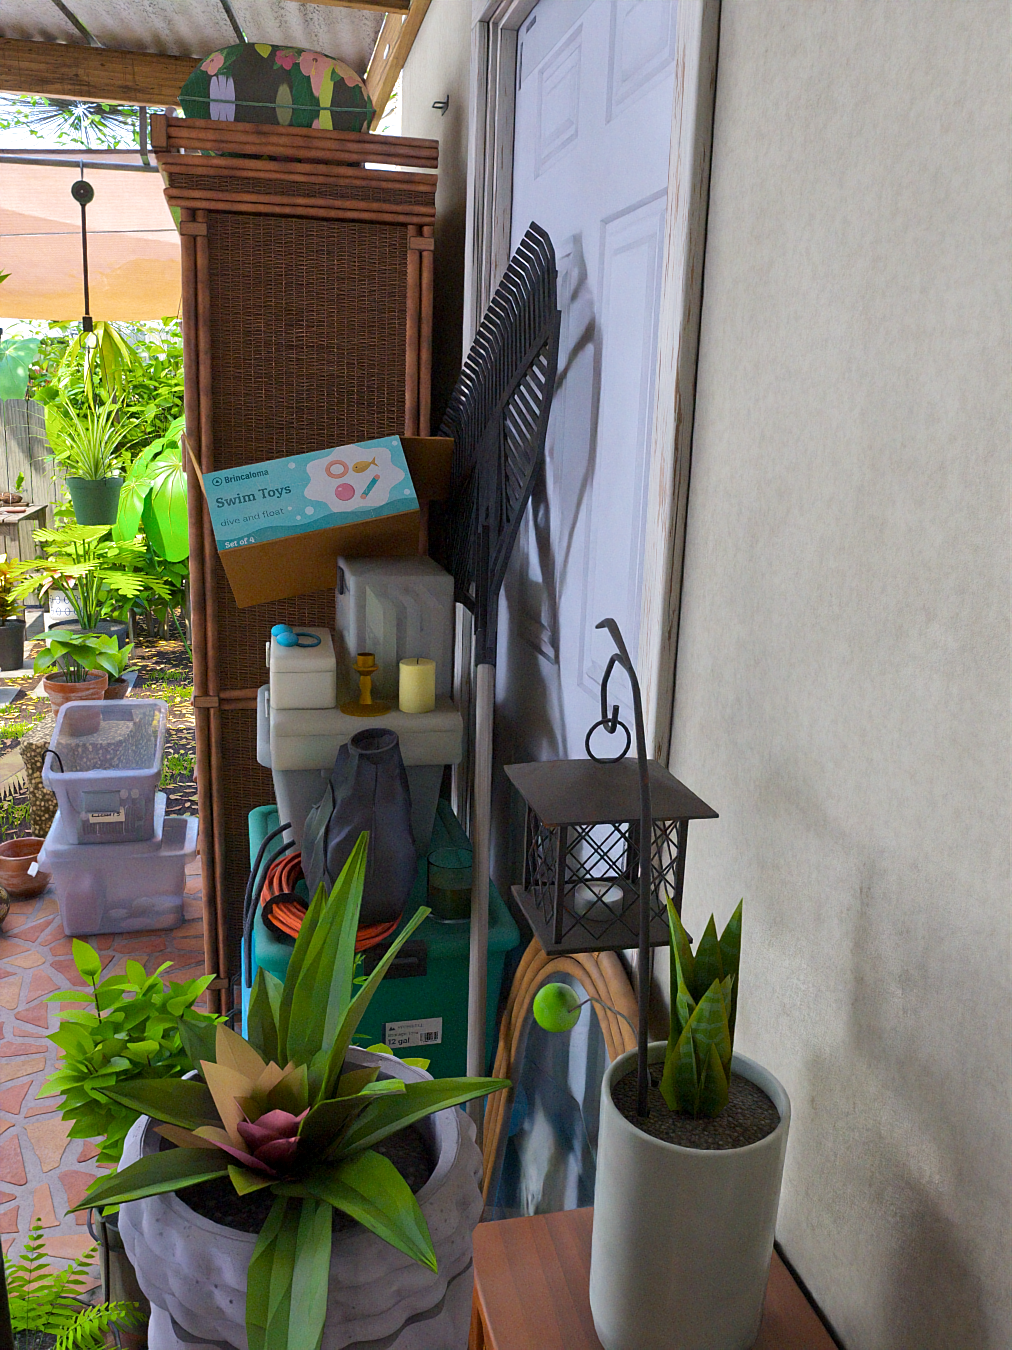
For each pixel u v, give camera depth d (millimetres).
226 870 2211
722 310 962
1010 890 610
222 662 2107
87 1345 1377
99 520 3492
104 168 3293
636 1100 761
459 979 1549
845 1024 787
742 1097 767
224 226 1917
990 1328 627
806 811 838
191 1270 521
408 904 1632
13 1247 1726
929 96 660
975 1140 642
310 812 1627
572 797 769
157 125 1797
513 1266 853
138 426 6008
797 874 854
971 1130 646
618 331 1365
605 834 1460
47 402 6295
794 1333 794
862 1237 766
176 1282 529
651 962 1167
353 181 1915
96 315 5274
